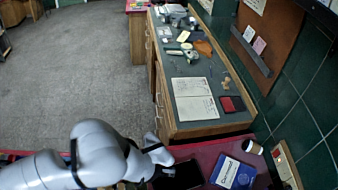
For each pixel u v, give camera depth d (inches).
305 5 14.02
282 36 25.76
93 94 83.57
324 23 12.09
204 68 47.41
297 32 22.19
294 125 25.23
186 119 35.97
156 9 68.55
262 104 34.68
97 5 159.54
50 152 8.69
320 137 19.27
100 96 83.07
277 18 26.01
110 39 115.97
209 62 49.33
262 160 33.25
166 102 40.42
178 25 60.03
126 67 97.60
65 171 7.95
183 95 39.93
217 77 45.46
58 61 98.94
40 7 145.36
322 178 17.62
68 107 77.30
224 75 46.21
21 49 108.29
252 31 34.10
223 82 43.40
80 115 75.10
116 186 25.66
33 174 7.43
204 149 34.81
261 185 29.56
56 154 9.08
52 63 97.54
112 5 158.68
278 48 27.35
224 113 37.89
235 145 35.61
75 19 138.20
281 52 26.73
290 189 22.54
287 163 24.89
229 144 35.73
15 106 73.95
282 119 28.40
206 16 58.87
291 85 25.71
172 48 50.71
